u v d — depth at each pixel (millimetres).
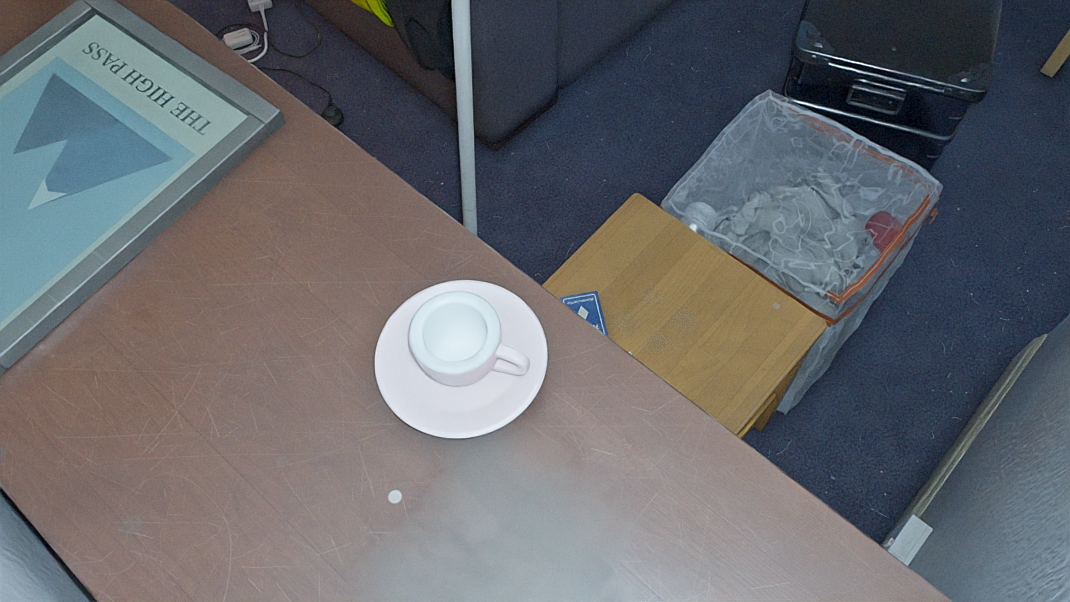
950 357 1935
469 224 1601
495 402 602
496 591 555
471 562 564
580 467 591
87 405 622
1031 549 862
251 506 585
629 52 2376
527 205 2155
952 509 1394
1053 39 2354
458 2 1189
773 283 1560
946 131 1969
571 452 596
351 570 564
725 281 1527
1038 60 2322
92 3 786
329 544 572
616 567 560
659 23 2423
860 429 1865
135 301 660
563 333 638
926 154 2048
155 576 565
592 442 599
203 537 576
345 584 560
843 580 552
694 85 2316
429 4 1799
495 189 2180
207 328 648
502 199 2165
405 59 2203
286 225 688
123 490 593
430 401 605
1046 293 2002
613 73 2344
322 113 2284
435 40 1853
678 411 607
